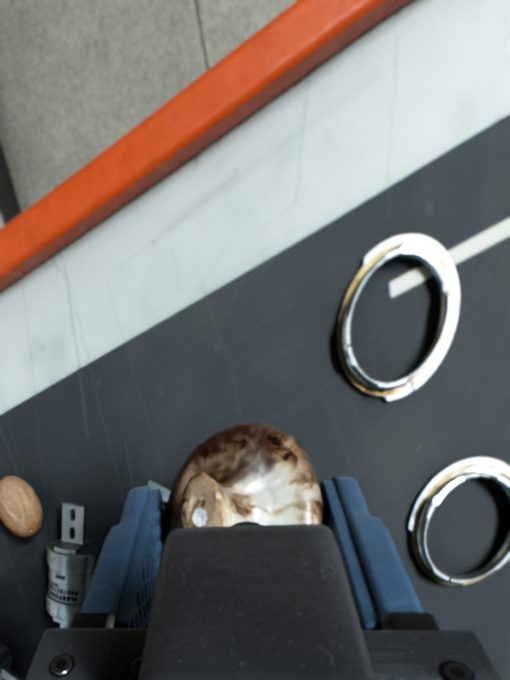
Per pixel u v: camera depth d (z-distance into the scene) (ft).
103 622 0.302
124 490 0.781
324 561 0.181
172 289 0.677
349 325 0.617
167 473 0.757
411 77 0.556
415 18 0.540
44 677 0.243
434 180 0.575
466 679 0.209
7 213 2.781
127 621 0.312
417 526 0.694
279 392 0.684
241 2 2.465
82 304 0.710
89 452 0.774
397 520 0.704
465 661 0.218
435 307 0.613
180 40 2.563
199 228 0.647
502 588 0.703
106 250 0.680
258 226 0.631
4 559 0.873
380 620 0.280
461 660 0.218
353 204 0.603
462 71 0.546
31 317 0.732
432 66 0.549
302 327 0.652
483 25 0.530
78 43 2.664
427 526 0.698
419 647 0.227
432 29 0.540
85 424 0.760
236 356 0.681
